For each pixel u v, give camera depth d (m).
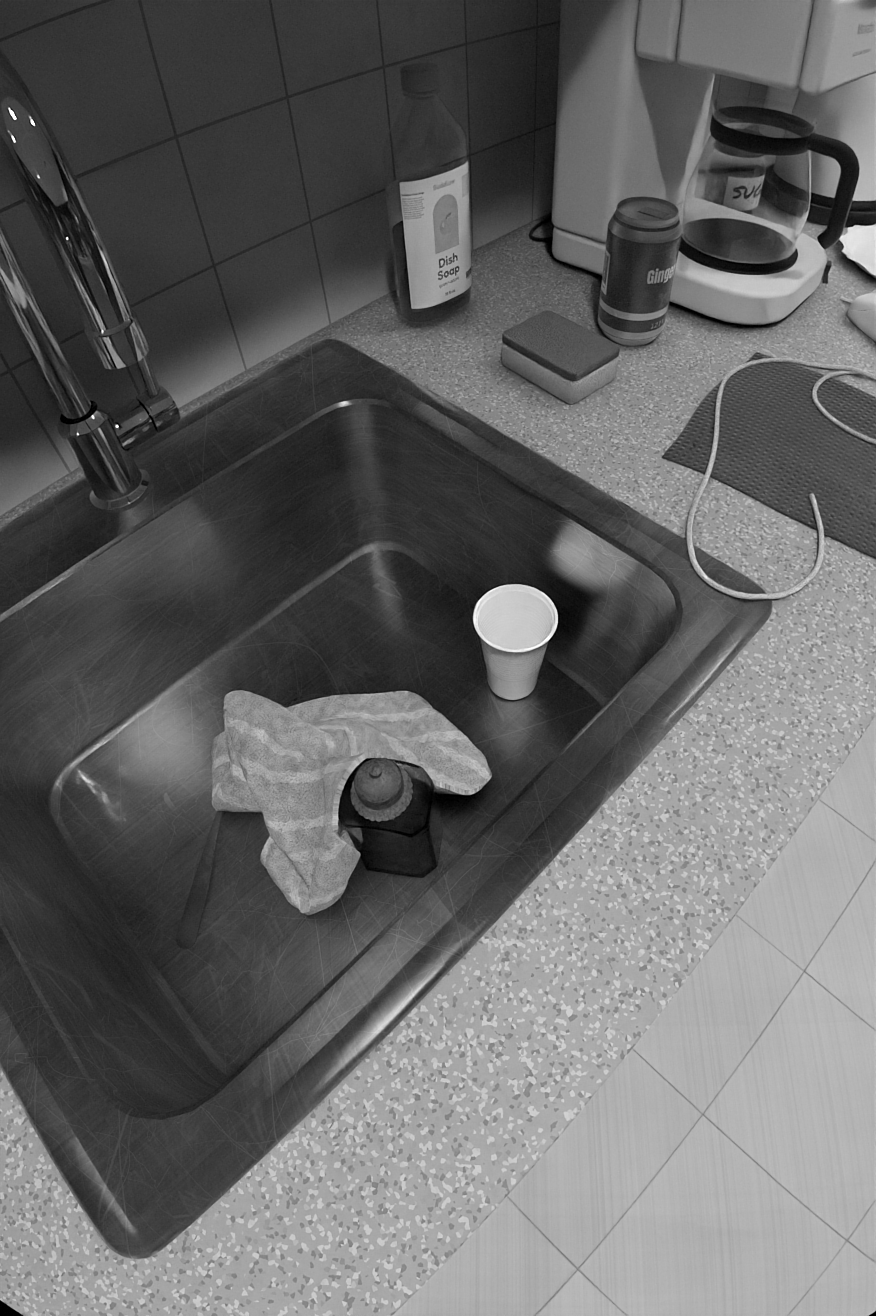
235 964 0.504
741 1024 1.086
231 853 0.555
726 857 0.365
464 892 0.360
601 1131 1.012
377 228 0.665
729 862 0.363
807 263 0.653
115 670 0.595
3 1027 0.327
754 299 0.623
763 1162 0.964
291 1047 0.321
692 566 0.480
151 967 0.504
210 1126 0.301
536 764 0.586
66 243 0.257
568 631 0.604
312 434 0.613
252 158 0.533
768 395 0.591
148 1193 0.284
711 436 0.562
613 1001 0.327
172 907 0.531
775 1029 1.077
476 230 0.760
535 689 0.629
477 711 0.619
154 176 0.487
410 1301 0.888
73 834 0.570
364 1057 0.318
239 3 0.445
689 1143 0.992
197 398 0.636
